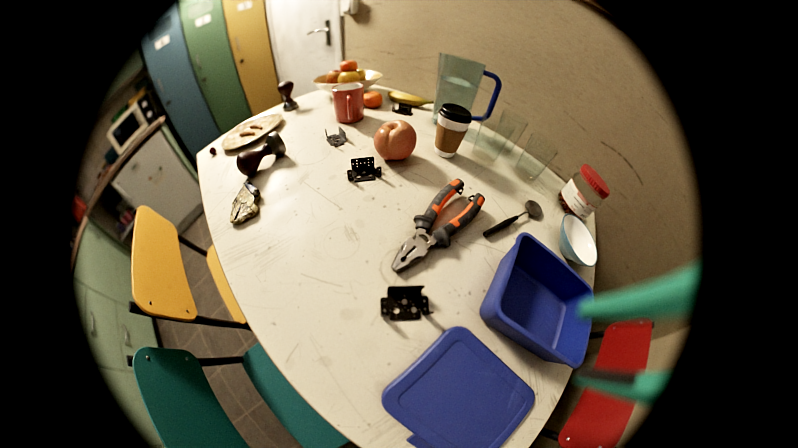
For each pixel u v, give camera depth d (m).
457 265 0.246
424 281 0.233
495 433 0.120
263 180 0.314
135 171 0.431
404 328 0.203
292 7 0.432
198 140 0.858
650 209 0.163
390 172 0.330
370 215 0.280
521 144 0.441
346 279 0.230
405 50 0.449
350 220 0.274
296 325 0.196
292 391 0.348
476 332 0.200
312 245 0.250
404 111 0.477
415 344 0.194
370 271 0.237
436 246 0.259
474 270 0.243
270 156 0.354
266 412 0.560
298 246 0.248
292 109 0.489
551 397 0.139
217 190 0.302
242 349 0.719
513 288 0.227
